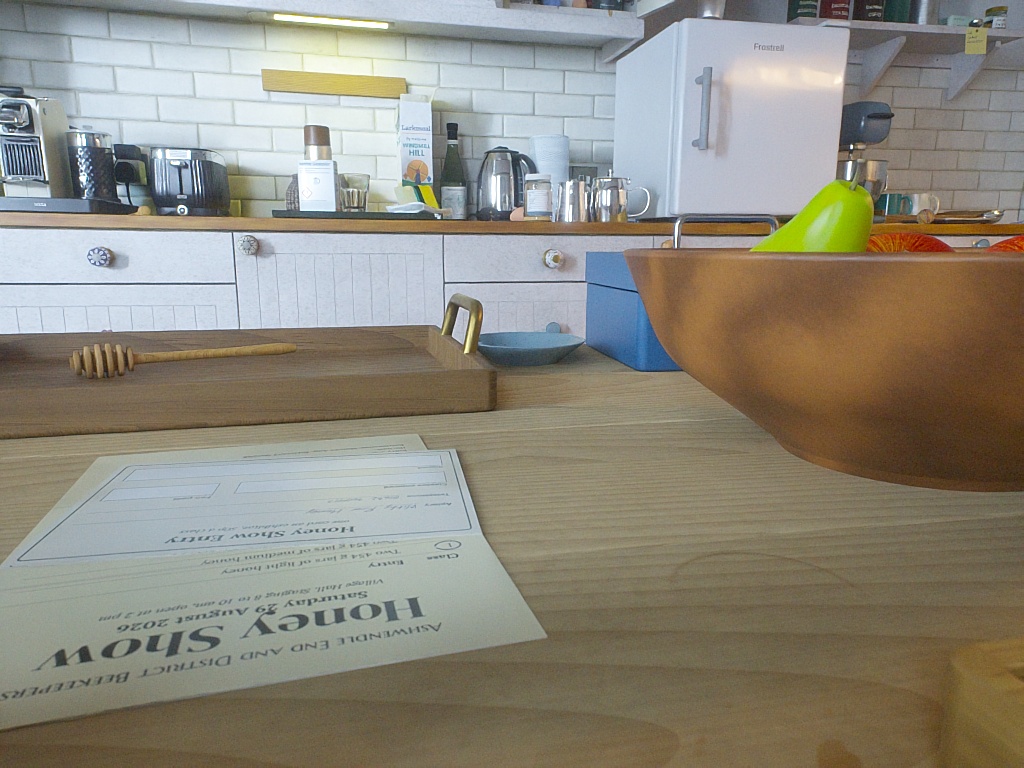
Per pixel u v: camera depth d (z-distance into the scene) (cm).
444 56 222.6
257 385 39.8
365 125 221.2
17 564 22.8
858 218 34.6
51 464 33.3
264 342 62.5
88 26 201.1
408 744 14.9
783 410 29.5
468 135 229.0
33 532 25.5
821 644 18.7
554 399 47.3
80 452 35.2
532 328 184.8
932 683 17.1
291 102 215.9
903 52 254.1
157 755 14.6
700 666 17.6
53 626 19.3
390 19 189.8
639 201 213.2
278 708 16.0
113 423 38.3
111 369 50.4
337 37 215.5
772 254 25.0
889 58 239.6
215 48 208.8
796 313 25.4
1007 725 12.3
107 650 18.2
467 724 15.5
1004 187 275.8
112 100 205.5
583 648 18.3
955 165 269.4
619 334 61.2
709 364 30.5
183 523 26.0
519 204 217.8
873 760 14.6
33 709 16.0
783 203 197.1
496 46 225.5
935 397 24.5
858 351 24.8
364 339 64.6
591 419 42.0
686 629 19.3
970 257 21.6
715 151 190.0
